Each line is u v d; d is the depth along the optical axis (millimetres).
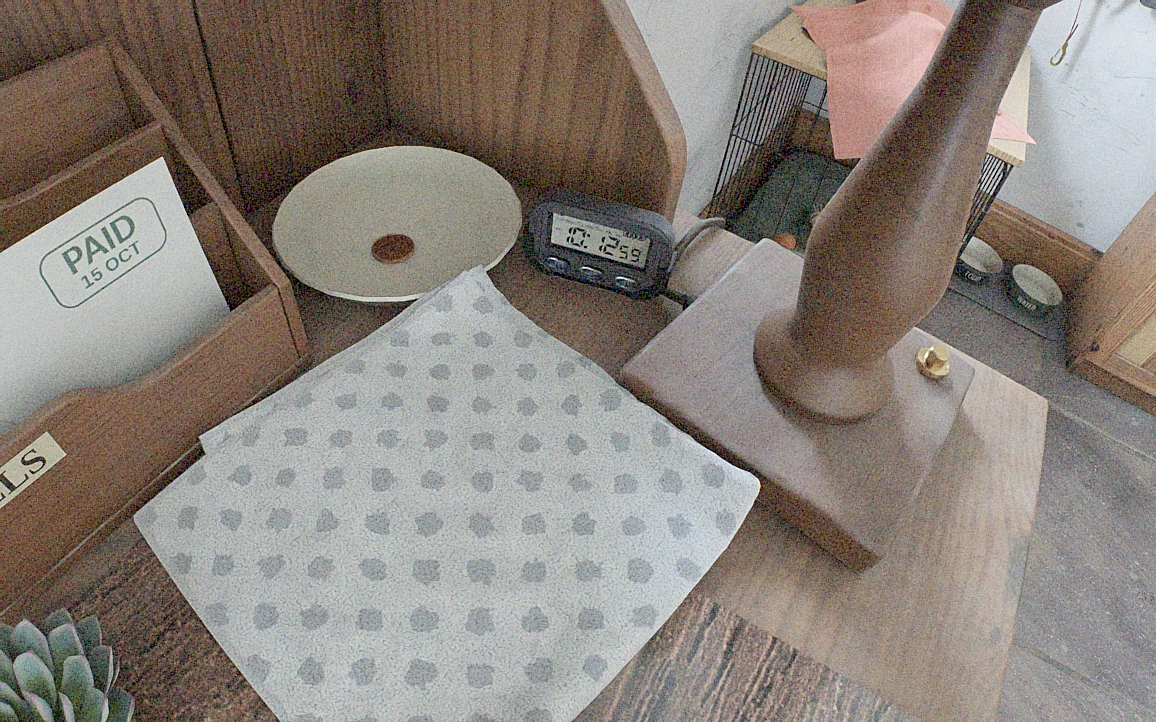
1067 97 1472
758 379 295
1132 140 1433
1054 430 1426
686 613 248
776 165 1965
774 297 332
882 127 1126
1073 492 1309
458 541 254
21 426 196
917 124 196
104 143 258
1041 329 1655
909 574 264
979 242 1796
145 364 253
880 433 280
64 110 235
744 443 273
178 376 246
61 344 219
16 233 216
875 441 277
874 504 256
